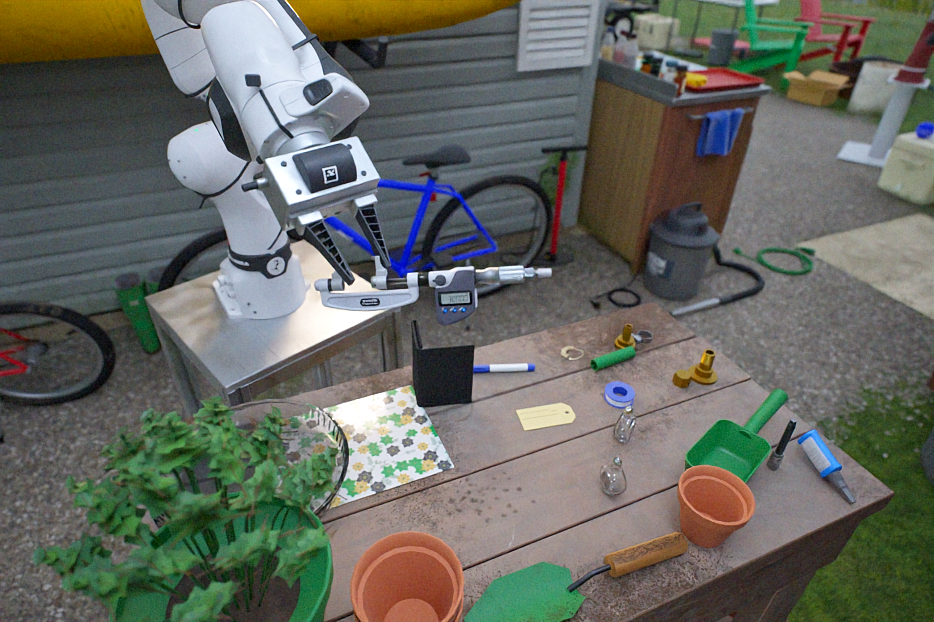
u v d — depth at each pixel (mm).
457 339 2566
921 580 1660
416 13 1769
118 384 2302
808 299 2855
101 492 490
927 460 1962
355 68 2430
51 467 1960
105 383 2306
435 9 1796
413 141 2693
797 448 932
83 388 2192
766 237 3402
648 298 2853
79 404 2208
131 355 2451
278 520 646
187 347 1113
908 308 2805
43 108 2071
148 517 815
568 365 1096
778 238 3393
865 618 1569
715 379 1058
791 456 919
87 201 2296
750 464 896
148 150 2276
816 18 6836
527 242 3304
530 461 905
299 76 621
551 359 1110
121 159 2255
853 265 3142
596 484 870
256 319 1178
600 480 876
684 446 934
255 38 610
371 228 634
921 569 1688
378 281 614
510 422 973
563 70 2802
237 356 1081
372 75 2461
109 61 2083
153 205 2391
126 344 2512
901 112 4285
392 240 2938
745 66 6343
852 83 5850
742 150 2849
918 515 1840
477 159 2875
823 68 7110
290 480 529
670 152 2679
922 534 1784
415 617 669
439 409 996
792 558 863
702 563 766
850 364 2452
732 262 3072
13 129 2078
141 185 2333
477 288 2799
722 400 1022
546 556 772
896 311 2783
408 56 2478
